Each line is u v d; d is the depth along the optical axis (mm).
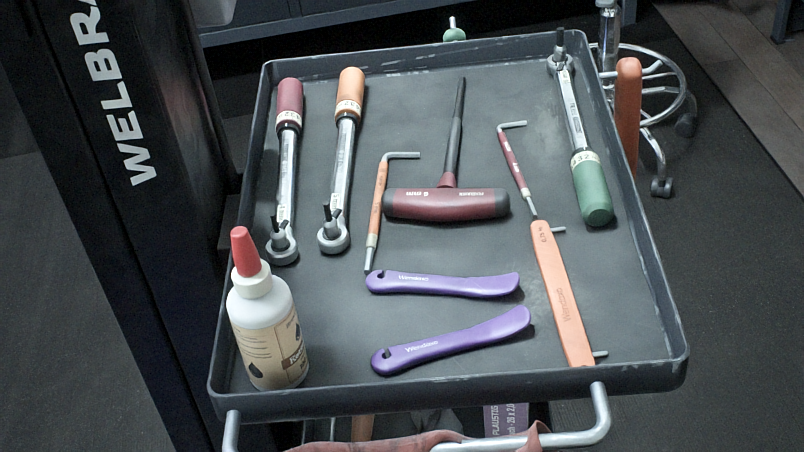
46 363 2022
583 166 745
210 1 710
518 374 590
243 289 578
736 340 1861
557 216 739
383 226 753
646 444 1704
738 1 2846
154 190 675
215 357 629
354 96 859
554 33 895
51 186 2509
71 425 1885
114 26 584
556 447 567
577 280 685
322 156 834
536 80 887
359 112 851
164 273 732
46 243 2330
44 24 584
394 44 2878
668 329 634
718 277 1994
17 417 1916
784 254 2024
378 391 599
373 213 755
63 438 1862
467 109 864
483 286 678
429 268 711
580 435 567
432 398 605
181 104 667
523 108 855
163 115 631
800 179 2207
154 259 721
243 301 586
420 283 687
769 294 1943
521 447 567
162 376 817
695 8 2842
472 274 701
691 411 1747
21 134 2727
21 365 2025
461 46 903
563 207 747
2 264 2287
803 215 2108
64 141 644
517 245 720
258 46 2961
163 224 697
